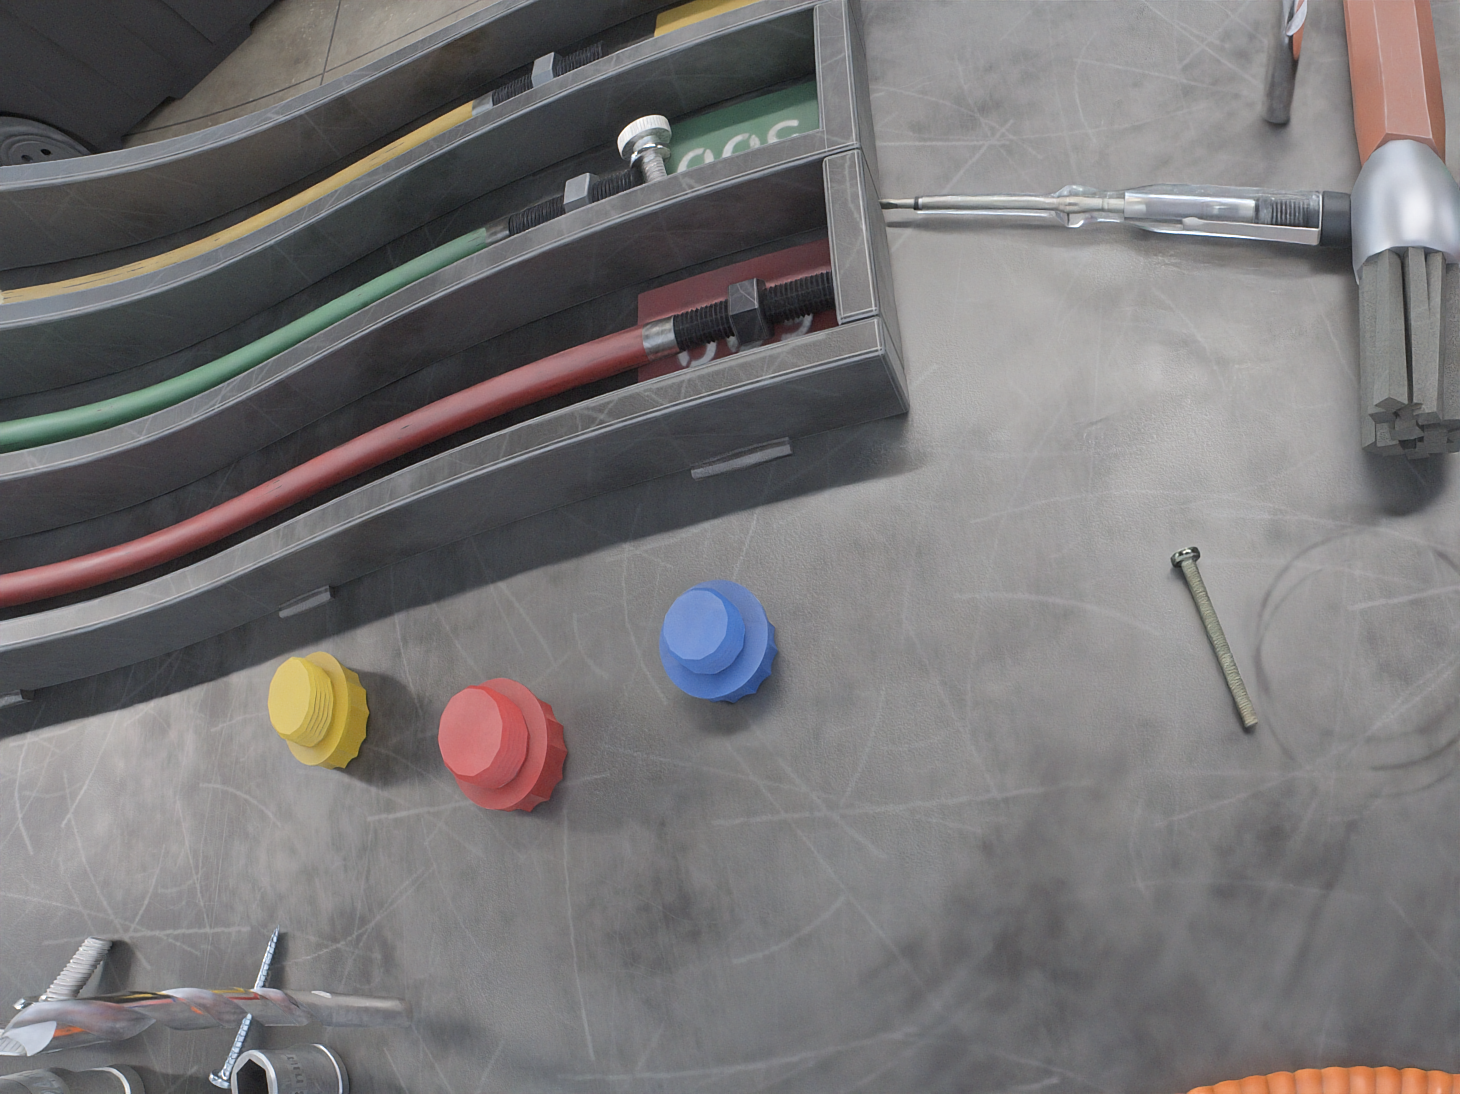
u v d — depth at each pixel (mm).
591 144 356
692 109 360
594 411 291
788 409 308
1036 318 335
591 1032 285
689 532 320
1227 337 332
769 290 323
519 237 309
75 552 327
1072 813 299
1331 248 339
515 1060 282
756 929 292
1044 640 310
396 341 317
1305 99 355
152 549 311
